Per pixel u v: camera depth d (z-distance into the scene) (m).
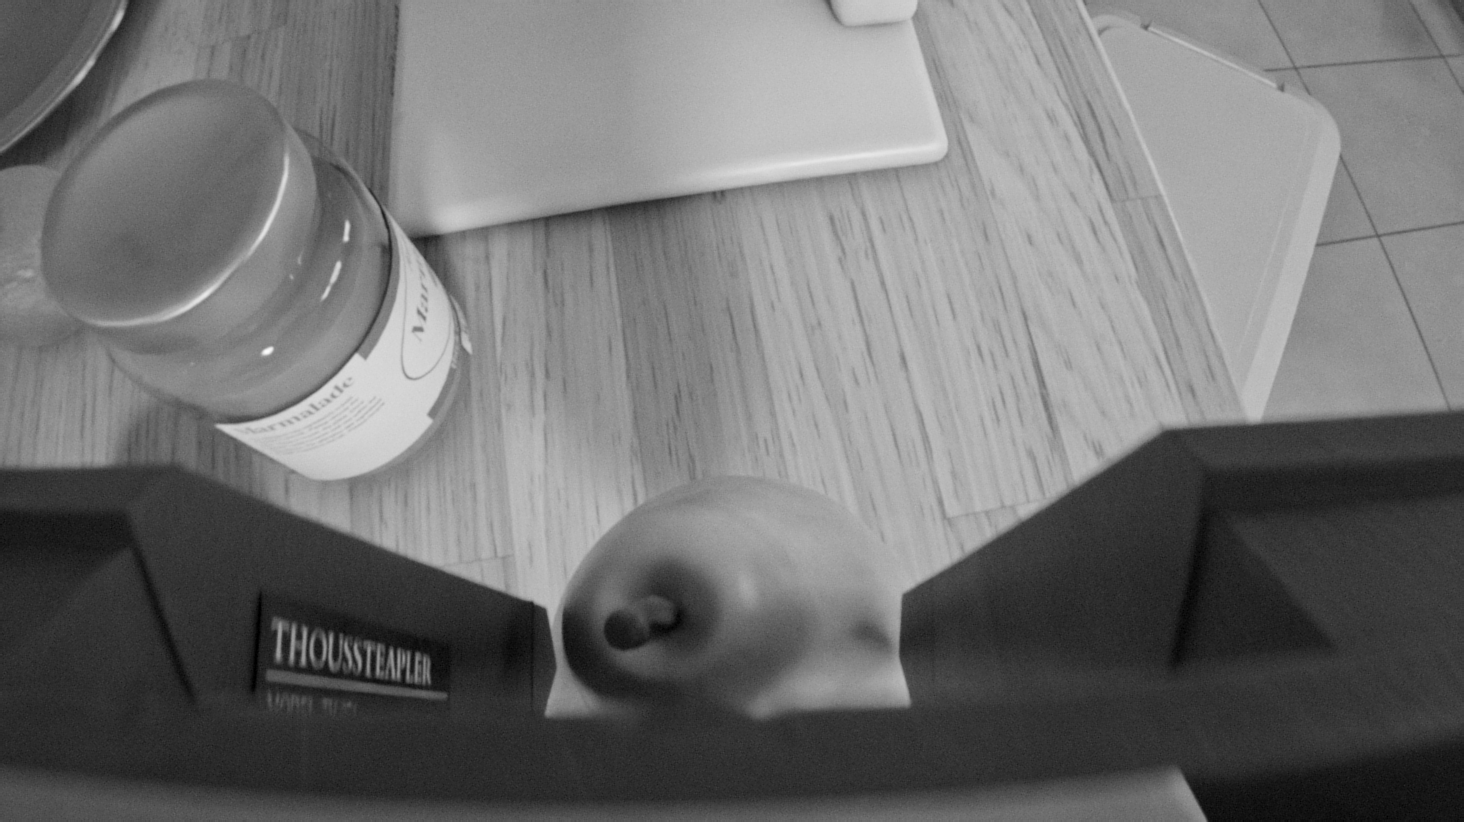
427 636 0.080
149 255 0.171
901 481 0.261
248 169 0.177
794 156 0.282
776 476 0.264
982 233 0.287
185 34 0.342
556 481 0.267
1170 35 0.694
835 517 0.145
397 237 0.224
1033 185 0.292
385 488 0.270
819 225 0.291
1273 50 1.395
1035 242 0.285
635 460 0.268
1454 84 1.360
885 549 0.152
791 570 0.113
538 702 0.120
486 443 0.273
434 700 0.079
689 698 0.099
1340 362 1.203
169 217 0.174
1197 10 1.430
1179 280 0.278
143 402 0.285
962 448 0.264
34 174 0.268
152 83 0.334
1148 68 0.675
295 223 0.180
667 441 0.270
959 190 0.293
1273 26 1.413
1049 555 0.062
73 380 0.290
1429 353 1.198
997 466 0.261
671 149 0.285
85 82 0.339
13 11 0.353
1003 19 0.316
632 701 0.100
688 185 0.285
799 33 0.299
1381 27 1.407
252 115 0.181
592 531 0.262
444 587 0.086
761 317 0.281
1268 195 0.631
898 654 0.131
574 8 0.309
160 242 0.172
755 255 0.289
